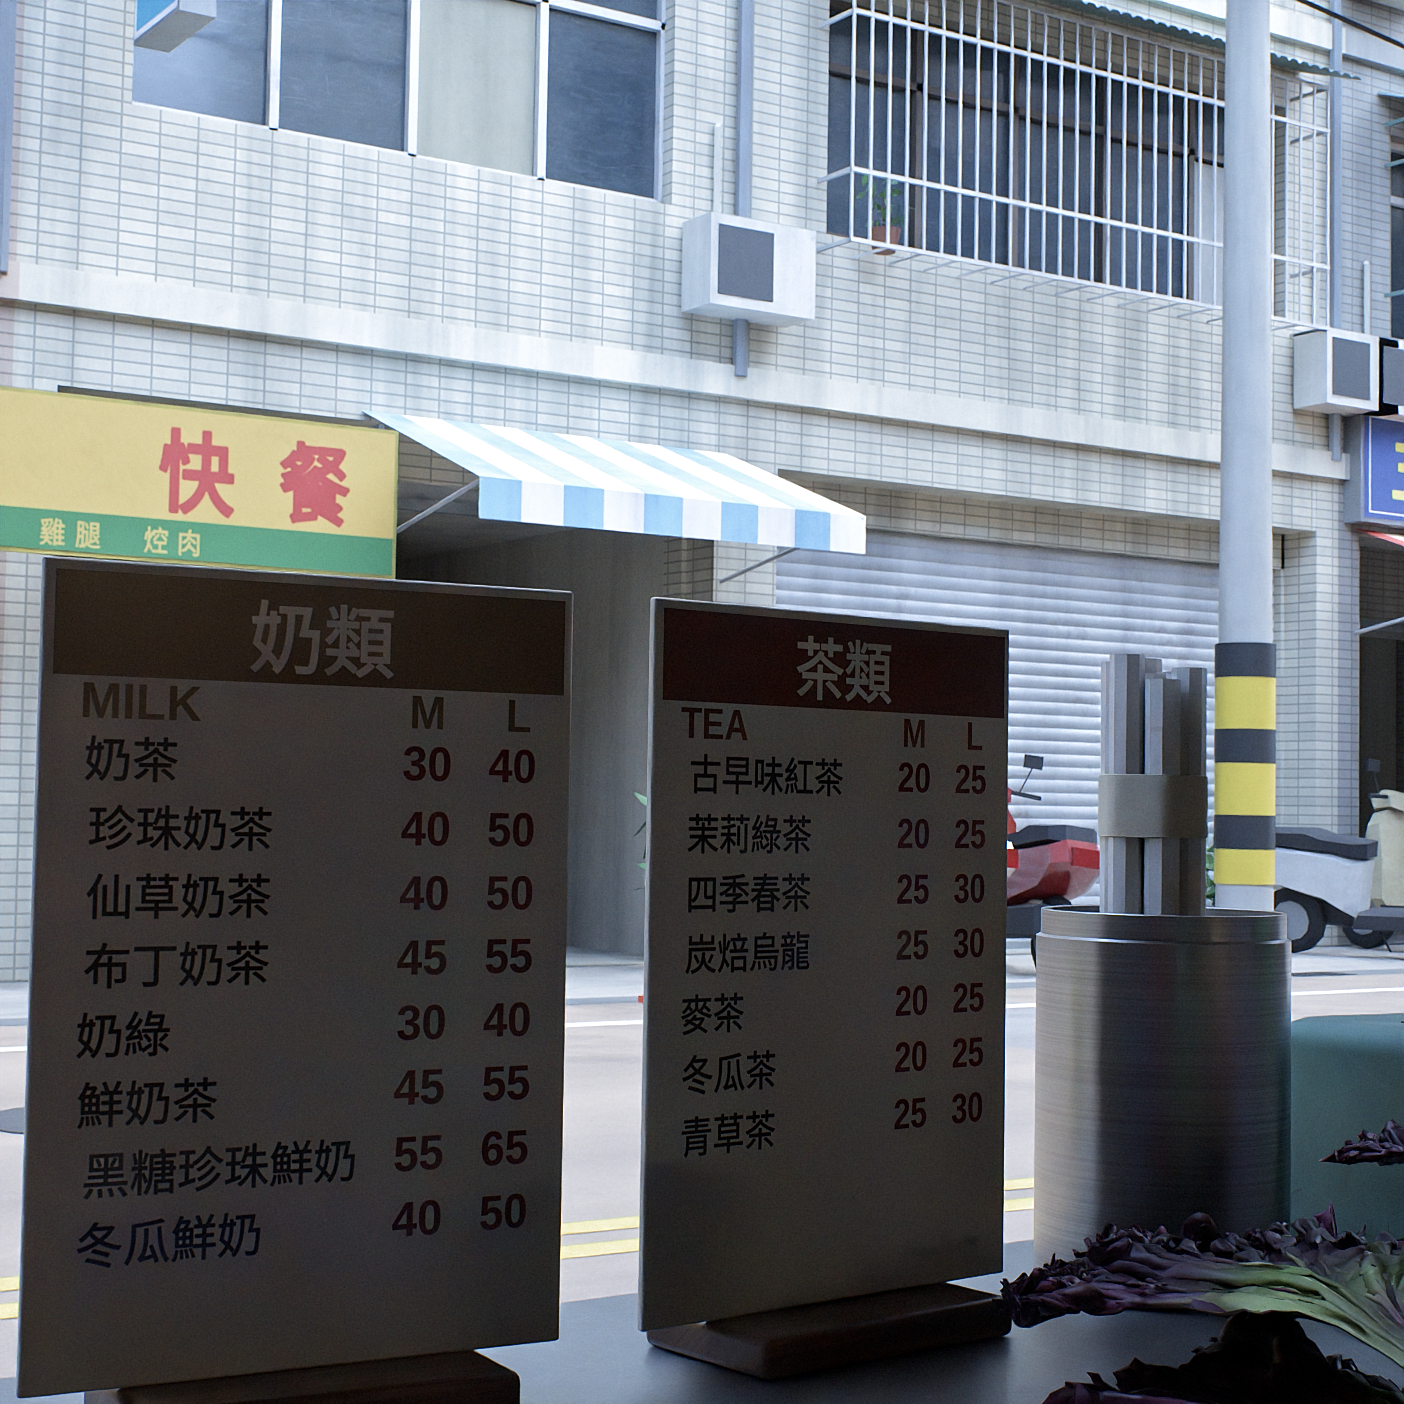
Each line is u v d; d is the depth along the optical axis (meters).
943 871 0.721
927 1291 0.703
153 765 0.580
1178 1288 0.596
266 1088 0.591
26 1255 0.560
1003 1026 0.736
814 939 0.685
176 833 0.582
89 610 0.573
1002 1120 0.735
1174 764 0.771
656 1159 0.645
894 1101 0.704
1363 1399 0.577
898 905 0.708
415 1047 0.611
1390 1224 0.800
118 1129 0.572
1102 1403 0.584
